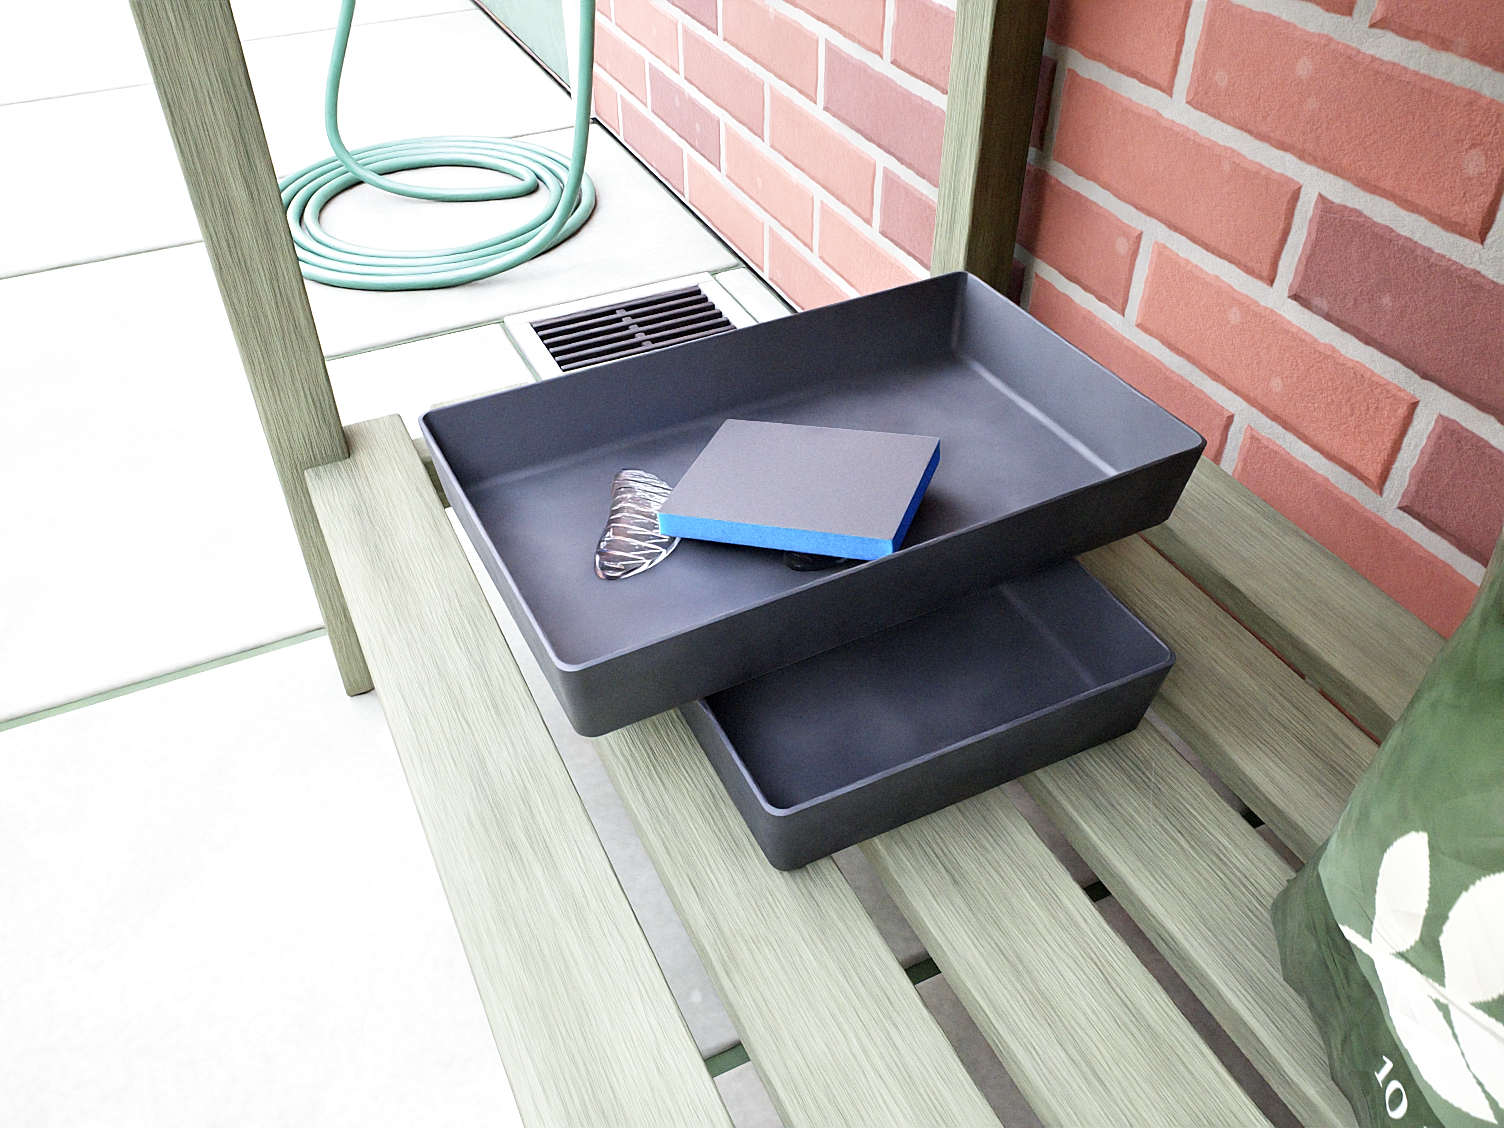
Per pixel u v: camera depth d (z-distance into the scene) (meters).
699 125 1.422
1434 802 0.351
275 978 0.717
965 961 0.500
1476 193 0.586
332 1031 0.691
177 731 0.864
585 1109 0.454
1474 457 0.627
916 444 0.636
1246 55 0.685
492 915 0.517
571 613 0.580
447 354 1.255
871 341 0.732
